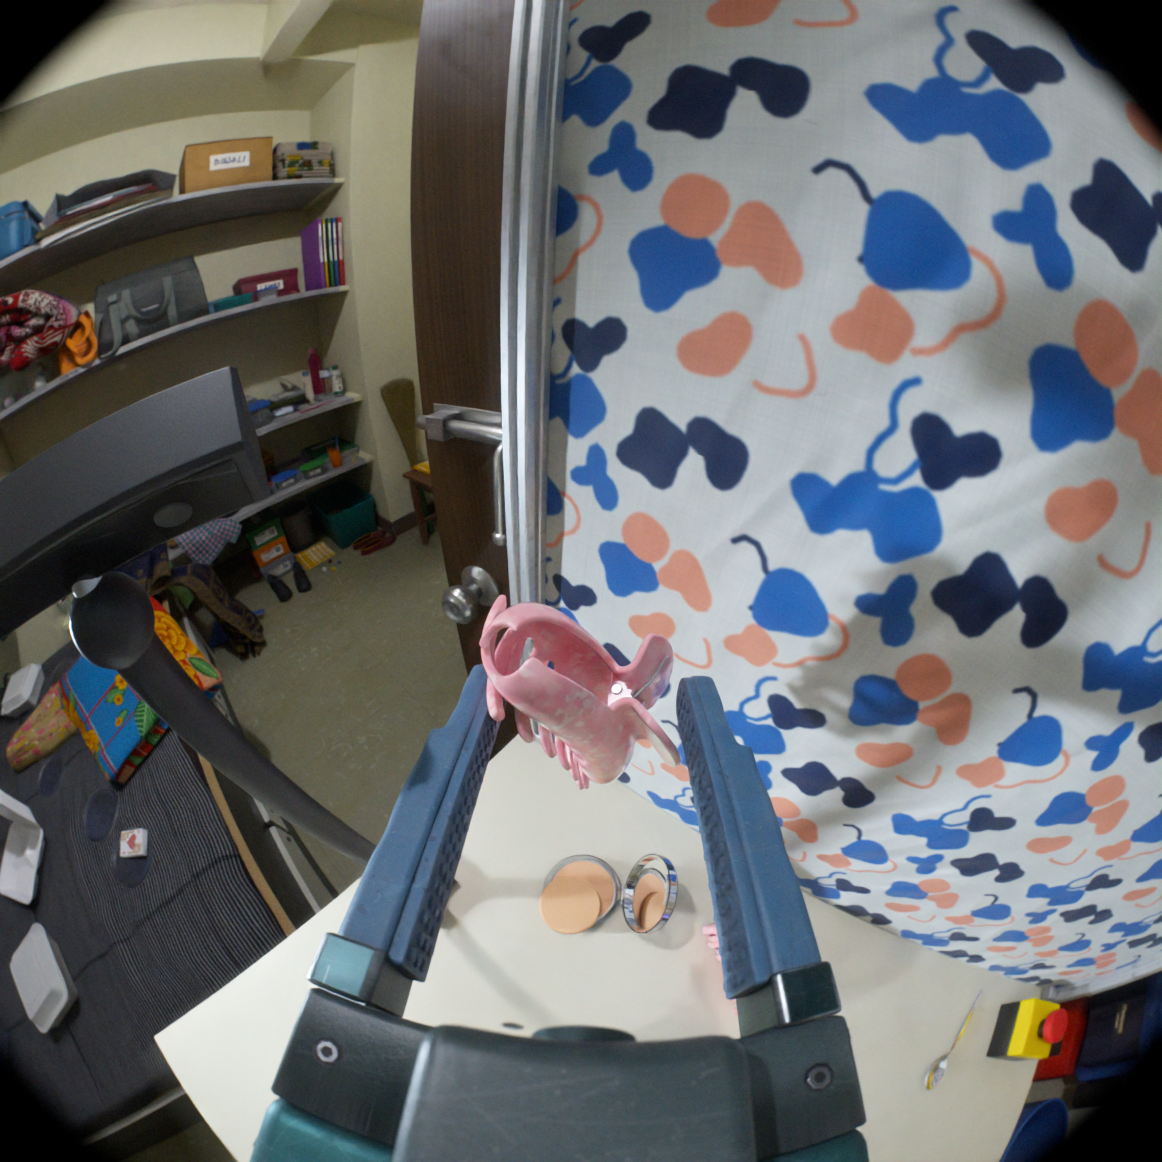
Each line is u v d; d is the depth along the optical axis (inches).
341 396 68.18
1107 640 2.65
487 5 3.59
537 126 4.05
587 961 9.86
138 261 28.62
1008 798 4.74
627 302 5.97
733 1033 7.36
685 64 2.62
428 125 7.40
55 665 27.14
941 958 7.33
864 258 3.37
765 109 2.66
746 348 5.24
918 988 6.71
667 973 9.44
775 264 4.21
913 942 8.36
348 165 37.45
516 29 2.59
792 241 3.85
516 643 5.03
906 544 5.00
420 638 65.18
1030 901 4.34
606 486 8.48
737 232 4.23
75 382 29.51
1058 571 3.19
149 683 2.87
